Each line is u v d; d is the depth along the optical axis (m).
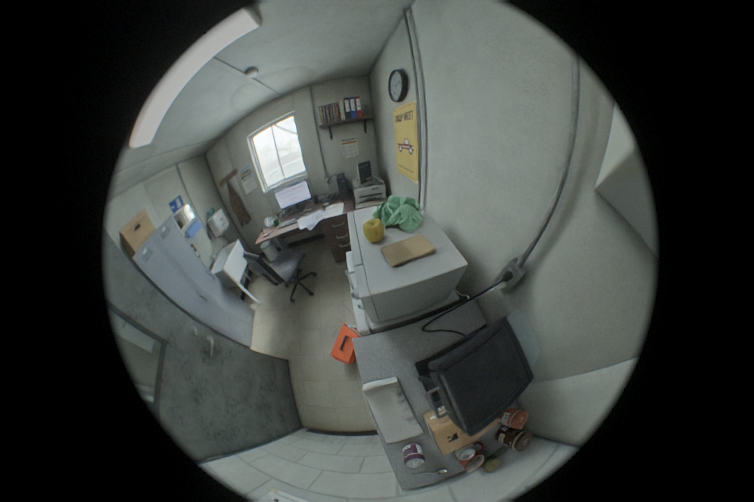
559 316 0.105
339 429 0.470
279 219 1.620
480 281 0.497
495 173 0.288
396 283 0.383
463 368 0.144
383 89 0.658
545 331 0.142
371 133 1.391
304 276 1.687
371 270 0.421
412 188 0.982
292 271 1.300
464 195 0.485
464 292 0.631
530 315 0.220
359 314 0.596
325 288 1.665
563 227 0.106
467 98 0.196
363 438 0.362
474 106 0.199
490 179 0.320
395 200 0.625
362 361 0.418
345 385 0.862
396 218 0.536
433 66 0.167
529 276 0.240
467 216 0.509
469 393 0.106
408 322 0.600
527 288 0.247
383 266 0.427
